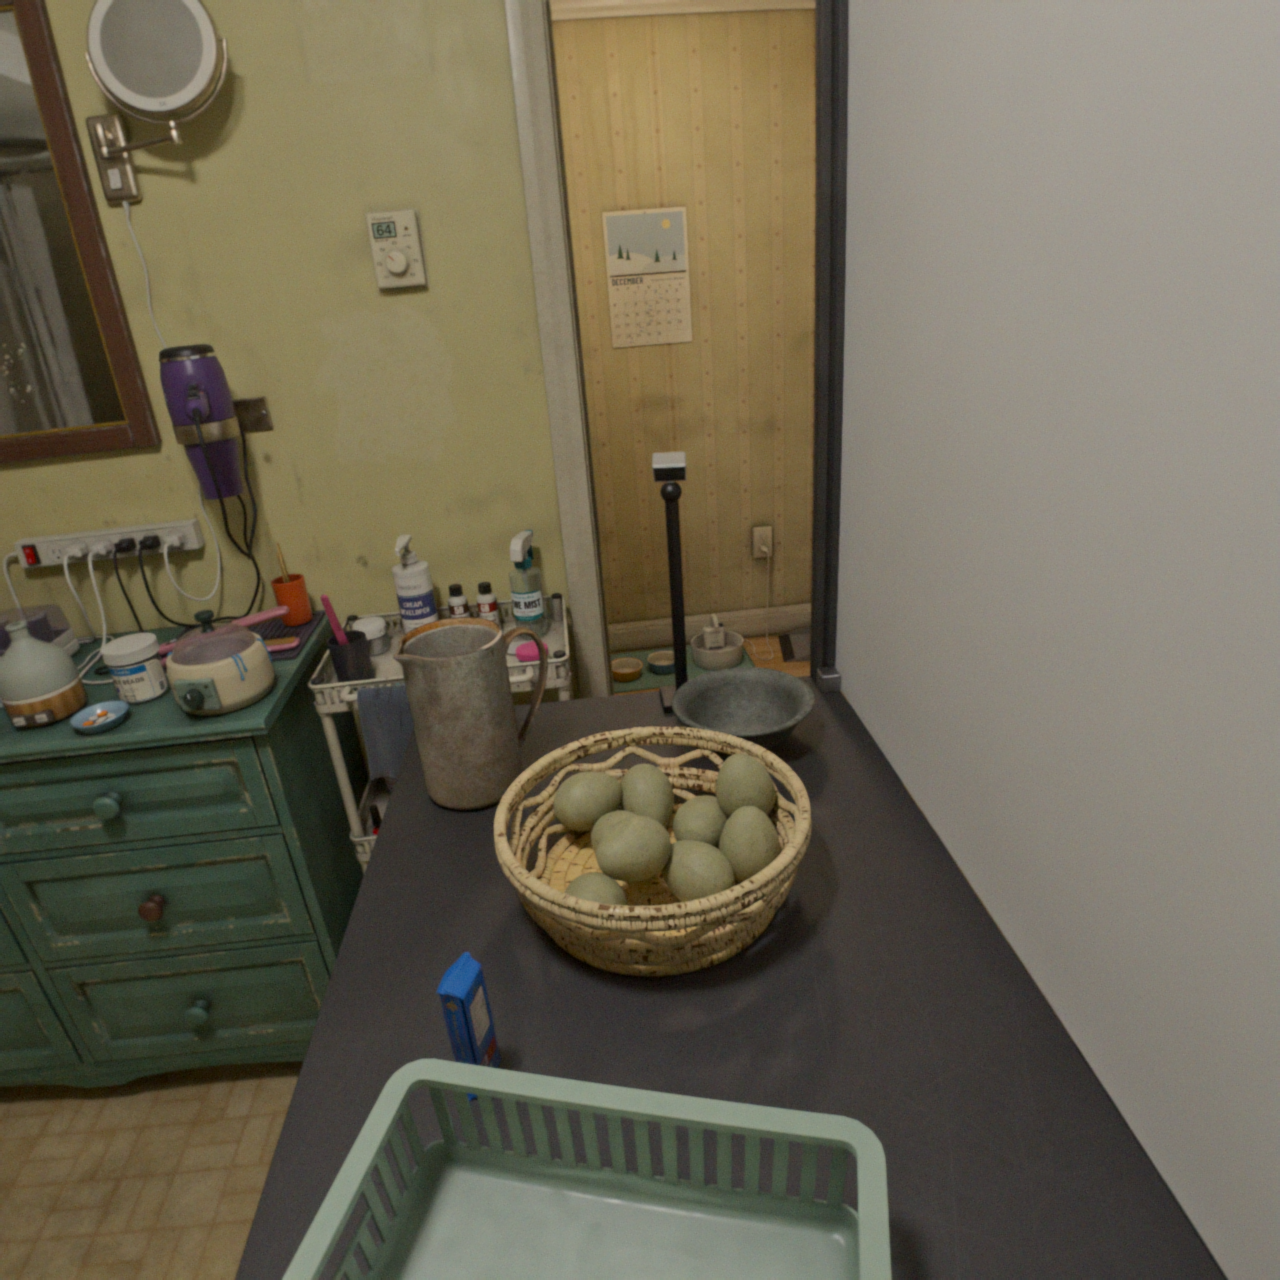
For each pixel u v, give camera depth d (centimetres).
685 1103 48.5
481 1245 50.5
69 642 145.1
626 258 268.6
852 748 101.4
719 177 261.7
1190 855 46.4
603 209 262.1
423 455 150.5
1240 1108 43.5
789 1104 58.4
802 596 326.2
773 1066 61.4
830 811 90.1
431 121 128.7
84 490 146.1
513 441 151.2
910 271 77.2
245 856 129.5
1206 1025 46.0
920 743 87.4
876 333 87.8
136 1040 144.0
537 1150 52.9
